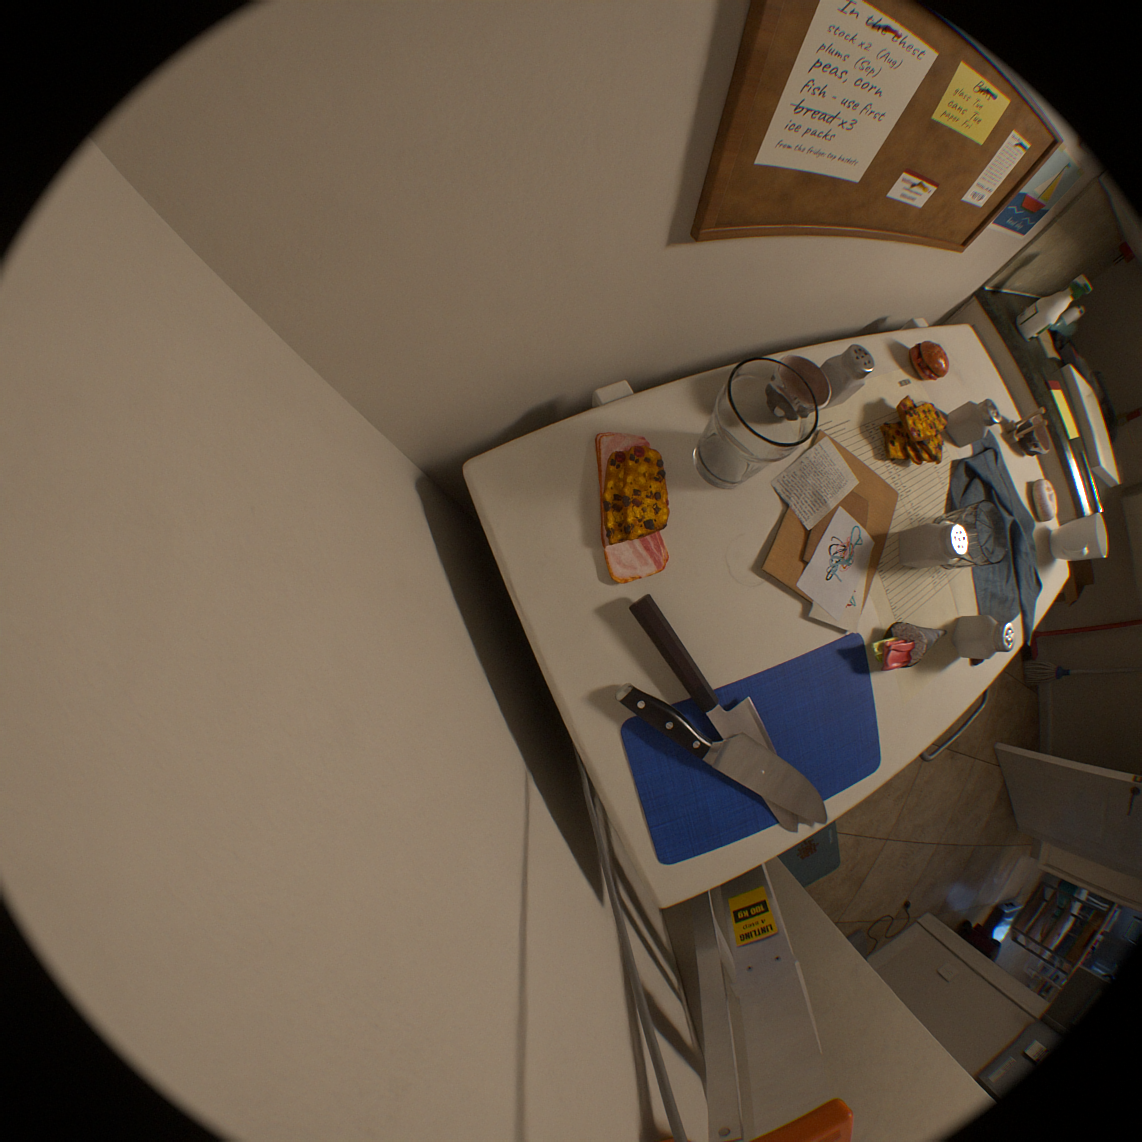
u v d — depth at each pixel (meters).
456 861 0.207
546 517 0.433
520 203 0.207
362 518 0.297
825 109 0.121
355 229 0.170
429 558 0.439
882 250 0.334
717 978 0.298
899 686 0.415
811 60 0.073
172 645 0.089
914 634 0.382
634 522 0.407
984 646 0.355
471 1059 0.092
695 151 0.186
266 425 0.186
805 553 0.419
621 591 0.426
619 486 0.419
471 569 0.634
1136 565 0.462
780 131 0.154
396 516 0.380
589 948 0.311
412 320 0.281
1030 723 1.210
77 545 0.053
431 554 0.452
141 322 0.077
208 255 0.116
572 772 0.711
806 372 0.402
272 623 0.151
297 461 0.217
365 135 0.106
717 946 0.350
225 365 0.148
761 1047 0.167
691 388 0.447
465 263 0.246
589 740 0.412
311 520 0.217
